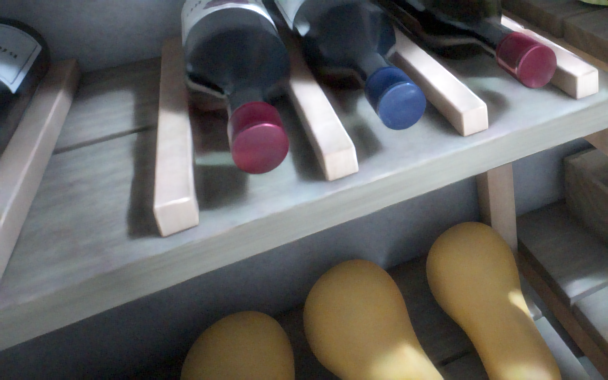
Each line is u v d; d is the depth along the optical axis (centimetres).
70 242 33.0
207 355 56.6
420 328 68.5
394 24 61.6
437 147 38.4
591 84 42.6
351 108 44.7
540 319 68.2
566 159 82.6
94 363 64.9
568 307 71.5
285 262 71.5
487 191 77.2
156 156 37.0
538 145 40.7
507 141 39.4
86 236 33.3
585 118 41.9
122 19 57.3
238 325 59.0
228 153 40.2
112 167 40.0
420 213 78.2
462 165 38.3
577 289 71.7
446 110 41.0
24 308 29.3
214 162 39.3
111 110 48.3
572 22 57.6
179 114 42.0
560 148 85.8
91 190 37.6
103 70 56.9
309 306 62.6
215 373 55.2
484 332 60.3
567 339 97.1
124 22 57.5
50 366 63.1
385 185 36.2
